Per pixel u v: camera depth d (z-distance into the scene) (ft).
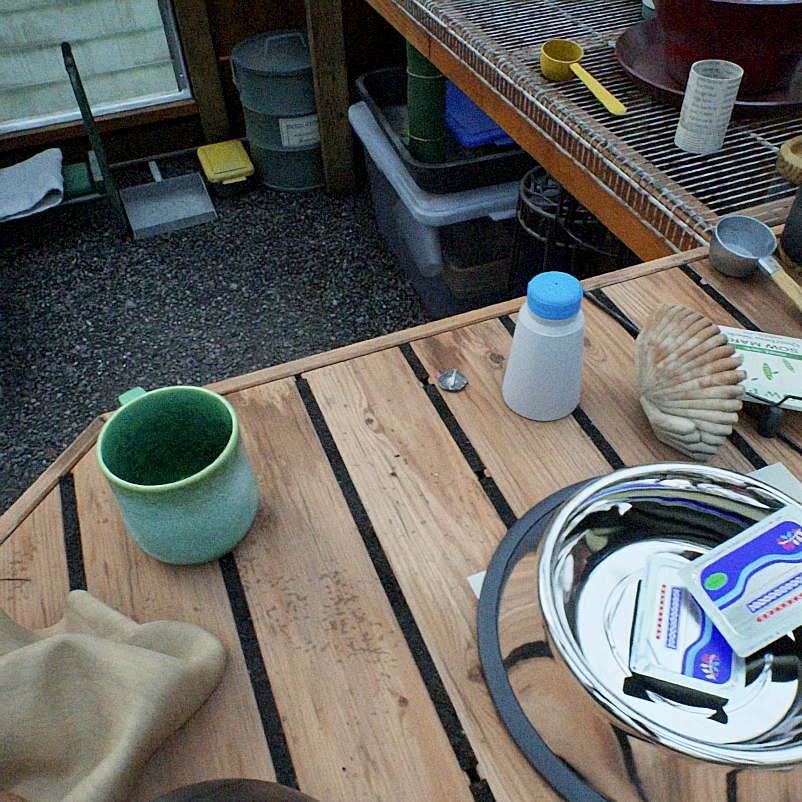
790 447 1.891
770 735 1.396
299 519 1.781
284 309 6.546
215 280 6.891
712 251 2.354
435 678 1.509
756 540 1.524
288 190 7.847
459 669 1.519
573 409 1.985
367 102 6.049
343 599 1.633
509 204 5.572
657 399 1.912
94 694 1.375
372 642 1.563
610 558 1.672
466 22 3.949
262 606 1.626
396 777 1.380
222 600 1.639
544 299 1.757
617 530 1.662
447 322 2.259
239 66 7.132
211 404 1.662
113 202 7.035
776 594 1.455
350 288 6.709
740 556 1.518
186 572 1.690
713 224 2.662
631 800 1.300
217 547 1.629
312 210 7.622
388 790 1.365
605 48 3.678
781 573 1.472
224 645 1.567
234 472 1.570
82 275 6.974
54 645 1.351
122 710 1.328
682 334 1.847
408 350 2.181
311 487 1.845
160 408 1.676
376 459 1.902
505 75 3.546
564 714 1.355
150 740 1.332
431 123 5.537
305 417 2.007
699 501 1.641
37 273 7.021
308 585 1.659
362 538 1.742
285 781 1.383
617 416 1.981
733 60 3.093
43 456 5.468
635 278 2.400
